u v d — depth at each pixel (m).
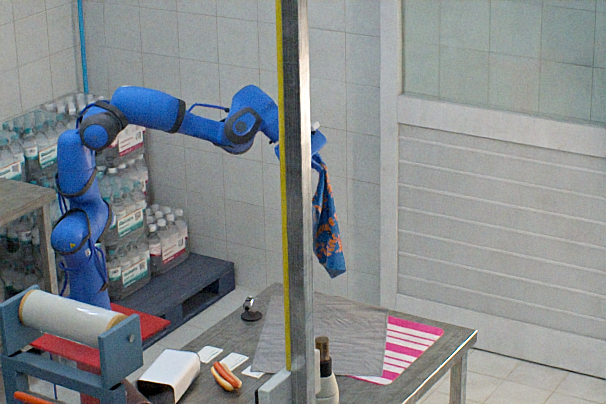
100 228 3.782
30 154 5.434
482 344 5.248
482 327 5.221
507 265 5.082
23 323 2.737
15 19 5.506
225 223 5.817
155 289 5.559
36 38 5.644
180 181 5.874
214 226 5.856
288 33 2.601
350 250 5.506
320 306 3.893
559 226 4.906
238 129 3.635
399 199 5.245
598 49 4.633
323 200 3.744
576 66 4.700
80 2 5.760
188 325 5.535
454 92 5.001
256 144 5.581
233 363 3.572
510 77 4.856
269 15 5.330
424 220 5.215
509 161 4.928
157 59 5.713
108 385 2.597
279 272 5.747
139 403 3.227
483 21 4.838
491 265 5.120
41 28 5.660
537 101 4.830
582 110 4.745
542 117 4.801
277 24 2.620
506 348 5.193
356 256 5.500
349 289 5.576
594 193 4.784
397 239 5.309
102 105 3.639
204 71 5.599
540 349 5.111
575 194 4.823
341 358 3.587
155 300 5.460
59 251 3.696
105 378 2.592
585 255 4.887
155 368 3.415
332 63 5.248
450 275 5.236
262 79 5.454
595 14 4.596
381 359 3.576
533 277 5.037
